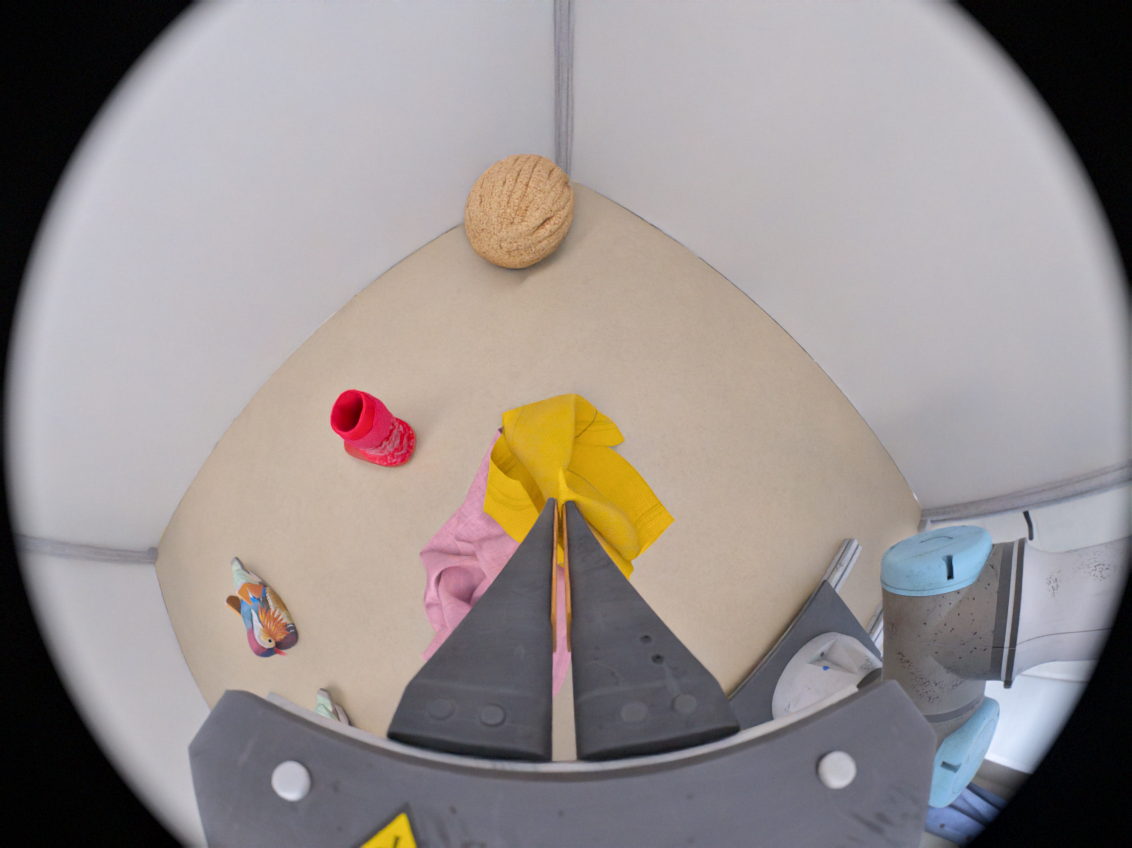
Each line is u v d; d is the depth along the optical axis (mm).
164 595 202
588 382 336
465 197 382
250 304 243
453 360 341
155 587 193
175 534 243
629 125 301
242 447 299
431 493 296
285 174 173
